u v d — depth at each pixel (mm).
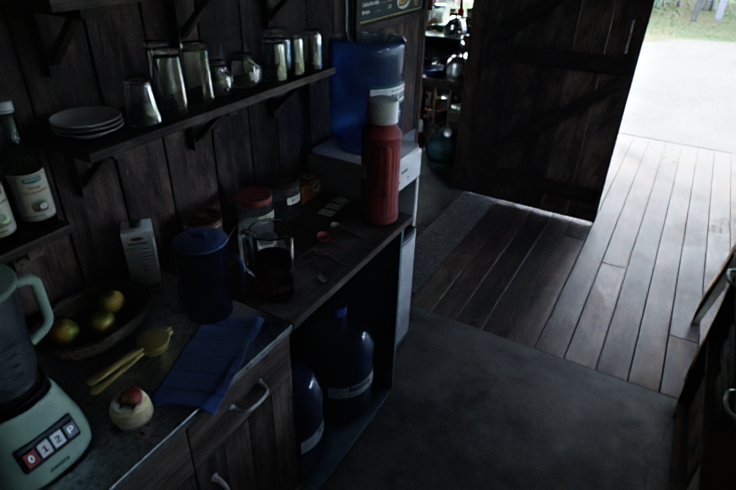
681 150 4856
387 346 2196
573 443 2101
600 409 2251
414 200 2214
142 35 1336
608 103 3249
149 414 1088
